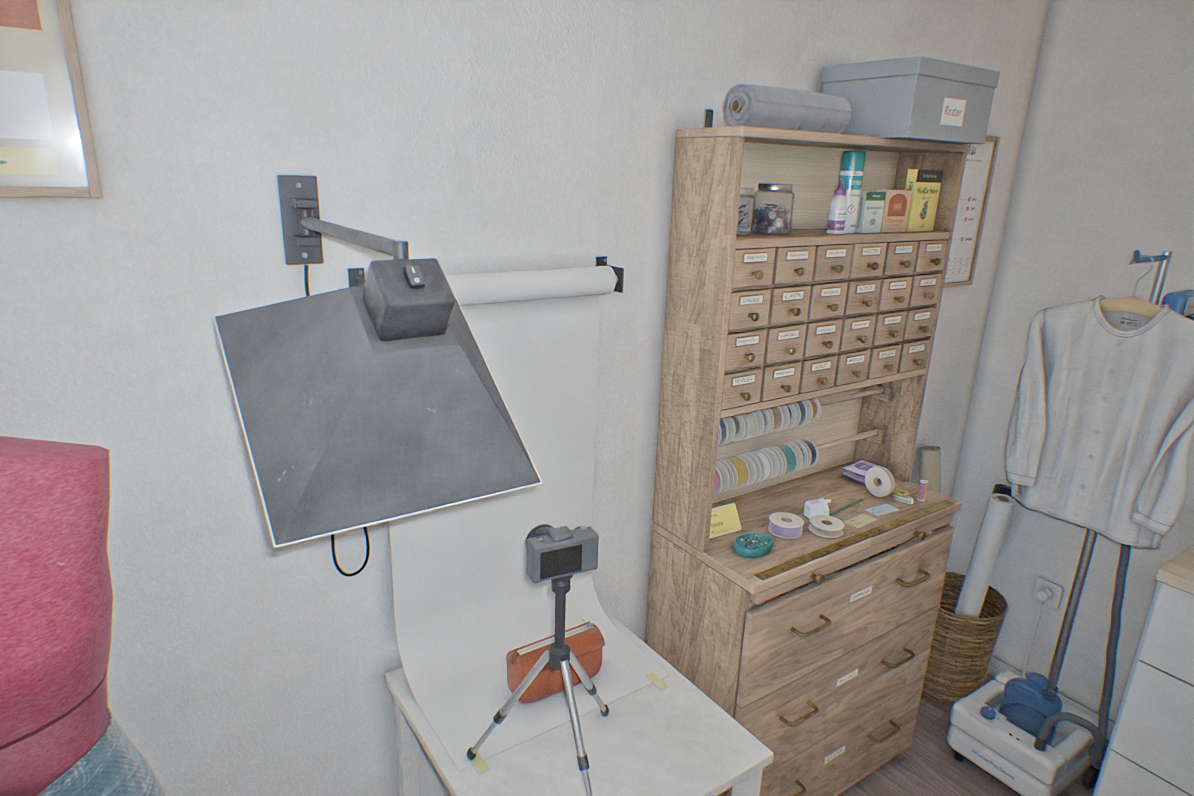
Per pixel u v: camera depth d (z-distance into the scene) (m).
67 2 0.937
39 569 0.739
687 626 1.751
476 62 1.270
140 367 1.107
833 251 1.634
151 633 1.221
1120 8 2.050
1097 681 2.363
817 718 1.848
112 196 1.031
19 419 1.040
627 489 1.750
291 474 0.811
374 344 0.800
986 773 2.208
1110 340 1.832
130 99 1.013
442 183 1.293
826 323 1.692
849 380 1.802
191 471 1.188
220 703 1.322
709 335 1.538
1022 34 2.156
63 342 1.045
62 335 1.042
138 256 1.068
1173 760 1.670
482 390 0.883
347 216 1.218
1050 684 2.225
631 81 1.454
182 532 1.205
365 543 1.398
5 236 0.977
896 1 1.818
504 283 1.322
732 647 1.625
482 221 1.356
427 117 1.248
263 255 1.161
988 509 2.220
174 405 1.148
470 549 1.503
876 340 1.821
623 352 1.629
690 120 1.561
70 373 1.059
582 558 1.137
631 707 1.411
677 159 1.540
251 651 1.328
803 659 1.733
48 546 0.748
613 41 1.407
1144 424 1.802
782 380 1.658
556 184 1.421
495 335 1.402
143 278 1.078
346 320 0.824
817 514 1.847
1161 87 2.000
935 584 2.017
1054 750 2.037
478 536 1.506
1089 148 2.163
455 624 1.522
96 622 0.795
